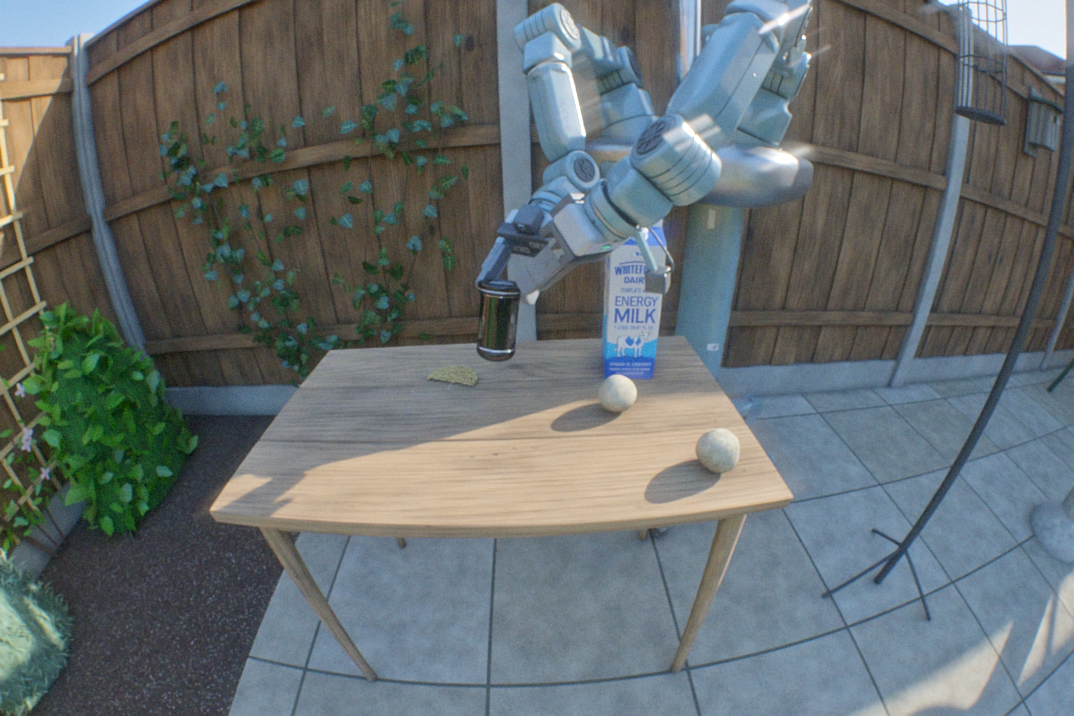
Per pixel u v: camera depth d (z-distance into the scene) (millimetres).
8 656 309
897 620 772
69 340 821
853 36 1004
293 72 1003
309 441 551
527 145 1166
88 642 576
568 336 1539
